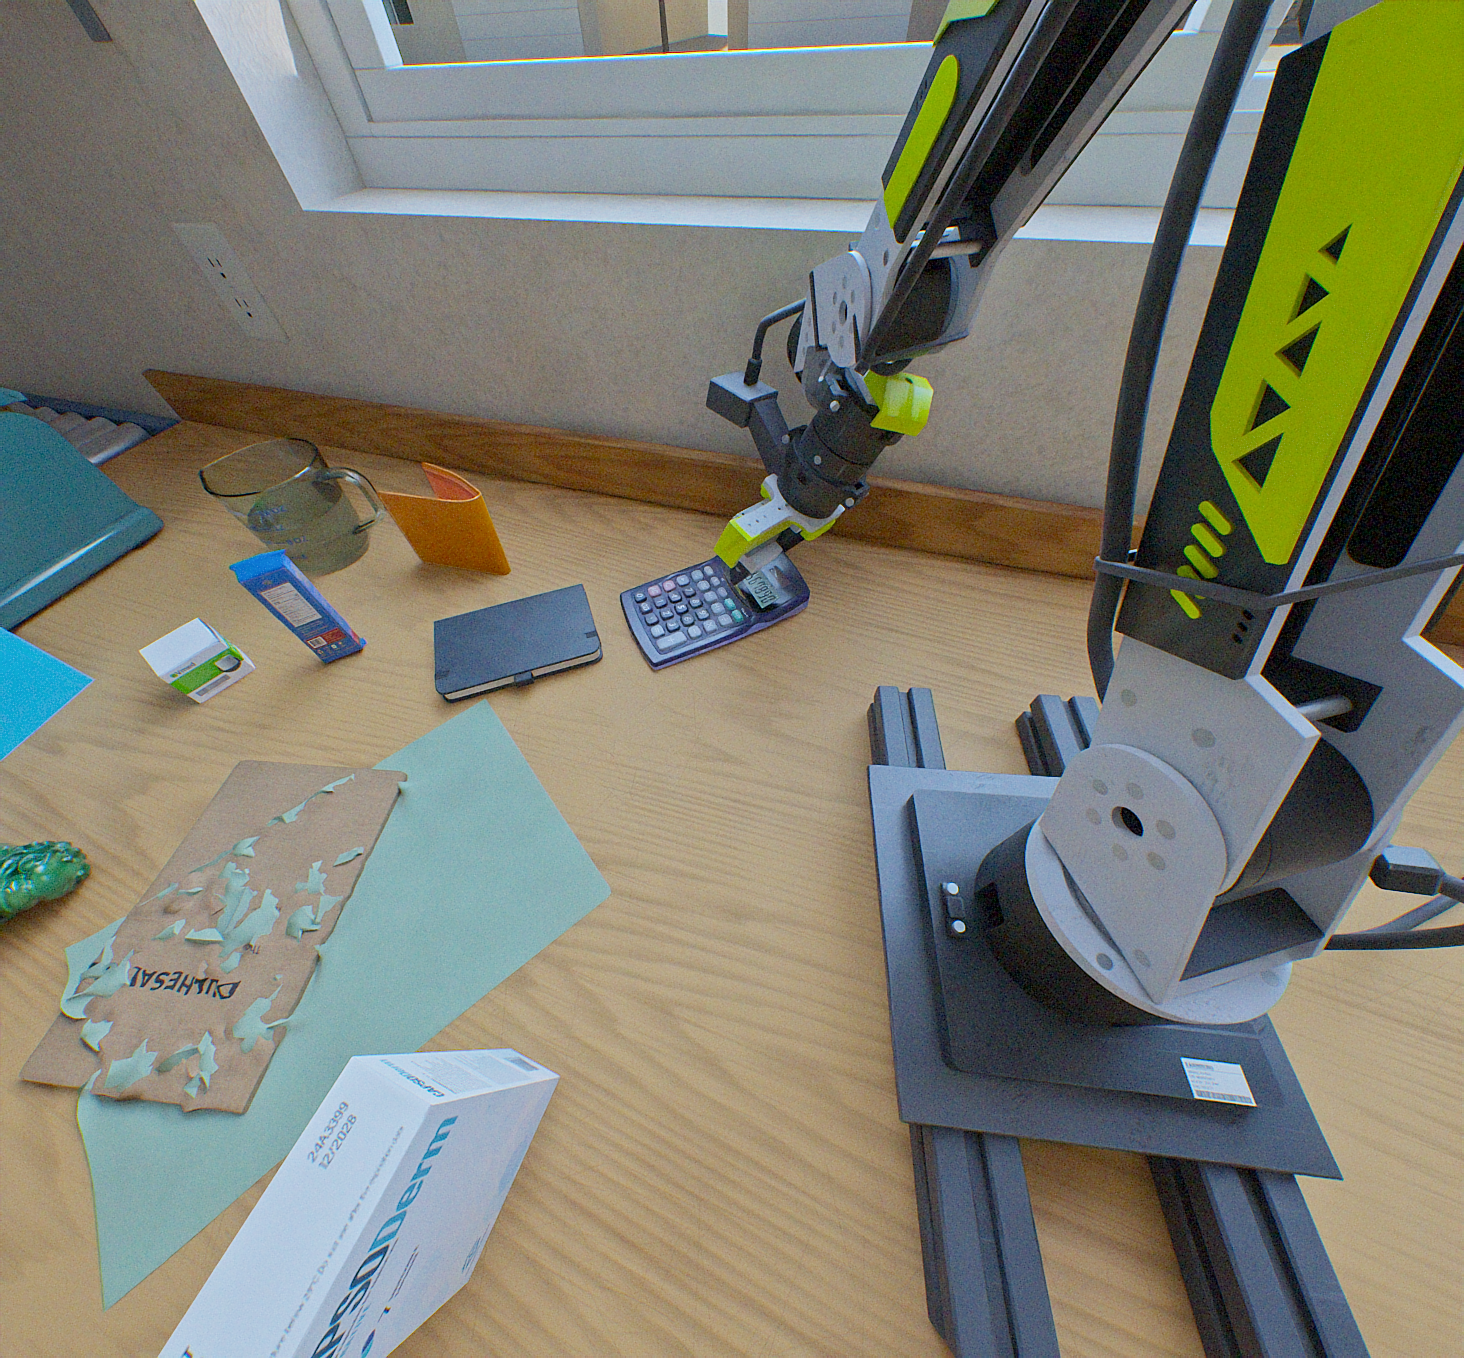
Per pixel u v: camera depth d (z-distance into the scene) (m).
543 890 0.347
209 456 0.718
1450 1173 0.249
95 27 0.431
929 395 0.329
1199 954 0.180
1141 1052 0.234
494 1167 0.232
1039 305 0.373
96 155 0.525
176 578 0.562
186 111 0.463
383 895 0.350
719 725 0.419
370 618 0.511
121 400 0.852
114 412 0.839
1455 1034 0.280
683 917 0.333
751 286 0.423
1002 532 0.487
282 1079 0.292
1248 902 0.189
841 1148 0.264
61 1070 0.296
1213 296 0.124
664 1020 0.301
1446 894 0.166
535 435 0.582
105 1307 0.243
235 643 0.499
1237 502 0.127
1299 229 0.106
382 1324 0.176
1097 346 0.380
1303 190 0.104
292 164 0.482
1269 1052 0.244
